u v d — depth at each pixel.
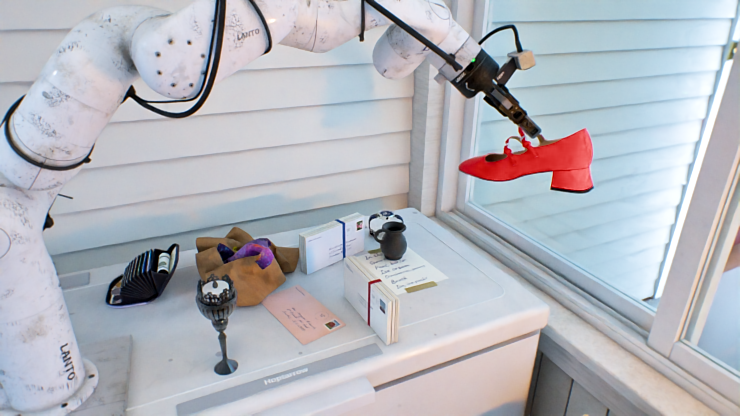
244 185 1.282
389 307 0.783
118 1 1.018
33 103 0.535
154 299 0.913
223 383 0.730
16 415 0.644
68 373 0.663
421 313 0.896
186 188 1.221
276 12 0.542
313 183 1.378
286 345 0.811
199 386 0.724
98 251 1.191
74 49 0.536
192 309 0.900
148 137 1.142
